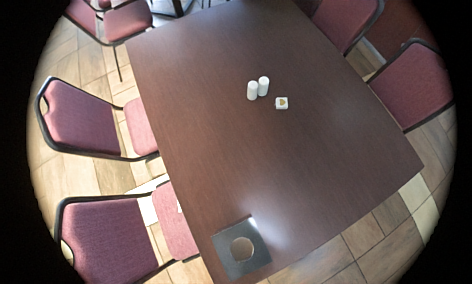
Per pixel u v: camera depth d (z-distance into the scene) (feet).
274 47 2.911
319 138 2.404
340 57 2.846
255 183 2.225
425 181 4.515
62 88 2.439
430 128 5.038
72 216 1.756
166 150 2.370
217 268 1.922
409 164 2.266
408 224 4.167
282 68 2.773
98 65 5.924
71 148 2.259
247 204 2.147
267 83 2.363
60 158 4.838
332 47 2.915
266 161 2.311
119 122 5.200
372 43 5.883
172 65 2.816
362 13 3.092
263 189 2.201
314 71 2.753
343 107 2.550
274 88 2.659
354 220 2.063
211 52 2.888
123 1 3.424
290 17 3.147
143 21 4.466
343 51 3.792
